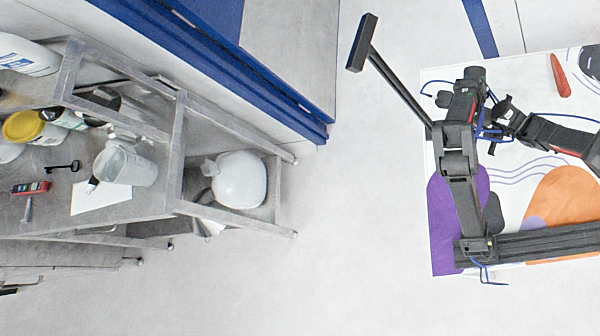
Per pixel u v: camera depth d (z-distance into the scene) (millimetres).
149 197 1470
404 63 2604
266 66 1881
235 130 1930
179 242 2311
